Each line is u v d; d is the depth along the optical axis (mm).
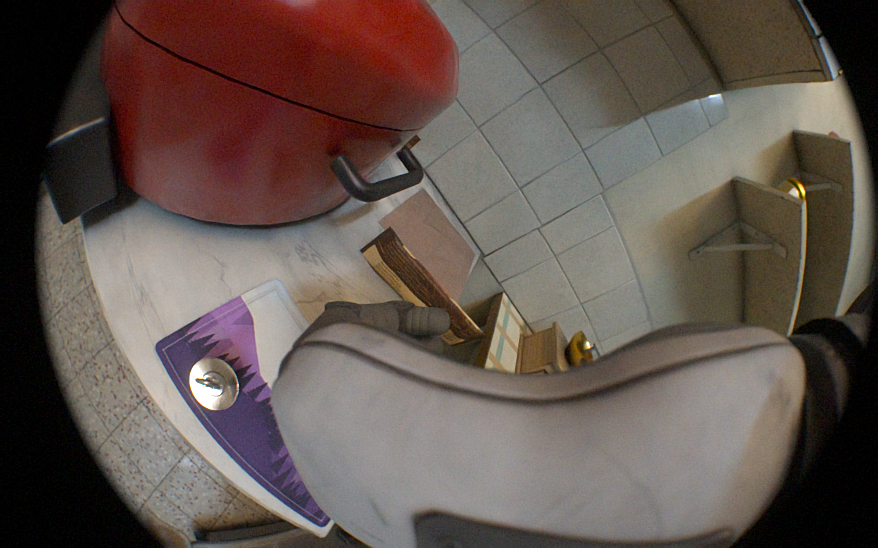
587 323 553
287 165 125
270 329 155
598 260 485
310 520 83
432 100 153
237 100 71
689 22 201
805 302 213
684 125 313
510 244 534
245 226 172
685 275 427
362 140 147
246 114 80
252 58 59
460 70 412
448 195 531
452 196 529
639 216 423
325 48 73
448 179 516
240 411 103
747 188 258
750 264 316
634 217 428
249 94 72
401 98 128
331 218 265
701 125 296
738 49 133
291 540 220
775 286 221
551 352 438
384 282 289
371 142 158
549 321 584
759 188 220
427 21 109
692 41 226
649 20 247
